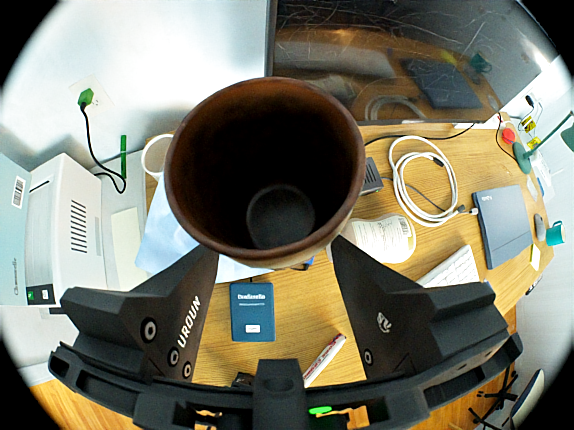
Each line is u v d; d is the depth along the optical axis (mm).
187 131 80
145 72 352
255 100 90
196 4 254
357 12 154
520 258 511
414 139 558
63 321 564
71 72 248
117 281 472
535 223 551
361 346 90
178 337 74
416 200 511
